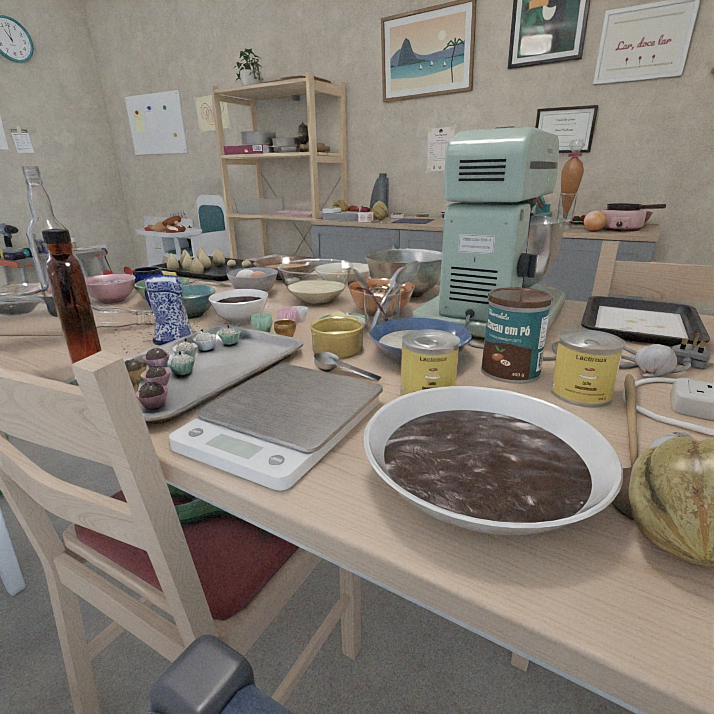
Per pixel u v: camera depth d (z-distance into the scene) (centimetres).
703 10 176.1
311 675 100.6
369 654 104.8
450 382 58.4
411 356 57.4
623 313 94.0
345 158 268.2
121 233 393.0
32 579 125.8
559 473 42.3
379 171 263.1
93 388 39.3
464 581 33.6
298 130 257.2
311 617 113.5
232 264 143.9
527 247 86.2
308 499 42.2
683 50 180.7
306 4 253.8
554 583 33.4
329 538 38.2
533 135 69.0
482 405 53.6
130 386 41.3
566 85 205.0
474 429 49.3
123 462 43.0
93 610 116.5
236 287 109.6
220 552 71.9
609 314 93.5
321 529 38.7
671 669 27.8
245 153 266.2
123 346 80.6
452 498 39.0
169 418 55.2
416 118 242.9
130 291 108.9
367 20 239.8
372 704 95.1
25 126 321.2
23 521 72.1
